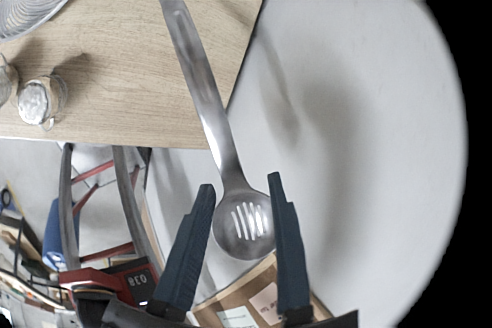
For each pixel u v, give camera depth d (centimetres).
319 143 24.3
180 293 7.0
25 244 86.2
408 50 7.0
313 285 19.1
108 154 102.5
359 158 17.7
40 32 13.6
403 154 10.8
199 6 24.9
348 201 18.4
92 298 25.6
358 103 17.8
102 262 189.8
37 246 118.1
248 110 40.2
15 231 74.6
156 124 34.2
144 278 38.4
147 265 41.6
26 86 12.6
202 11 25.7
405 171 10.2
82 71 22.2
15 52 11.9
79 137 27.5
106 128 29.6
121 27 21.6
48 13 12.0
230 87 37.5
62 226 49.9
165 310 5.7
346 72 19.0
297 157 28.1
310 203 24.6
